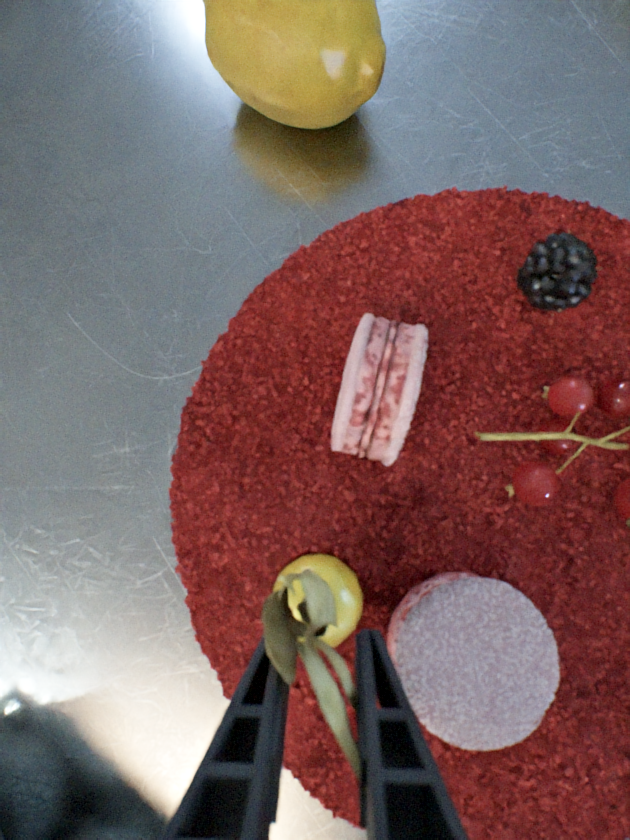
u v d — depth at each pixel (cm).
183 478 15.2
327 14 16.8
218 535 14.9
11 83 22.4
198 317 20.7
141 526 19.6
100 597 19.3
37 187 21.6
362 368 12.0
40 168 21.8
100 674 18.9
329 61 17.5
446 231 15.9
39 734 18.7
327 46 17.2
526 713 12.2
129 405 20.3
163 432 20.1
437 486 14.9
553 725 14.0
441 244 16.0
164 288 20.9
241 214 21.2
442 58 22.0
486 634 12.5
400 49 22.1
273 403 15.5
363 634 11.2
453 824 7.4
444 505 14.9
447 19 22.2
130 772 18.4
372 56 18.1
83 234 21.3
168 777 18.4
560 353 15.3
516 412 15.1
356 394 12.0
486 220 15.9
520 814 13.7
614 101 21.5
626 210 20.8
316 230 21.1
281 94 18.3
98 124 22.0
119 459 20.0
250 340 15.7
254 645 14.1
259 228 21.1
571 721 14.0
